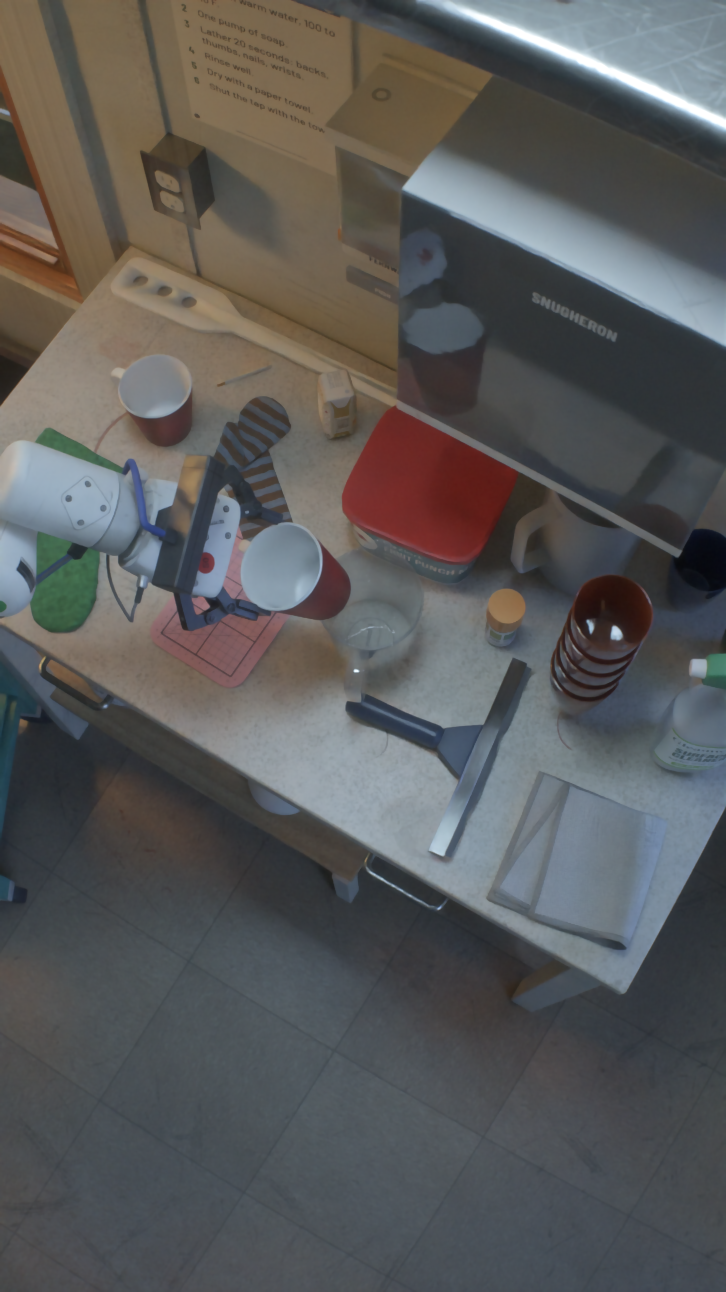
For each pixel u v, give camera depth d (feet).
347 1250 6.708
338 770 4.703
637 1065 6.990
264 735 4.753
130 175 4.951
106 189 5.163
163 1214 6.797
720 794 4.627
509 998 7.143
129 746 6.830
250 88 3.984
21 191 6.607
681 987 7.122
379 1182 6.831
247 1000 7.184
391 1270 6.663
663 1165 6.797
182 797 7.572
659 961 7.176
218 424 5.169
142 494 3.594
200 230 5.072
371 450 4.729
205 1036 7.124
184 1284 6.661
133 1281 6.670
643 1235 6.670
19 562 3.657
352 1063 7.054
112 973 7.251
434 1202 6.784
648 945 4.463
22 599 3.690
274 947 7.278
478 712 4.756
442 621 4.872
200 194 4.659
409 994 7.170
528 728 4.731
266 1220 6.776
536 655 4.819
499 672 4.802
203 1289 6.650
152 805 7.561
